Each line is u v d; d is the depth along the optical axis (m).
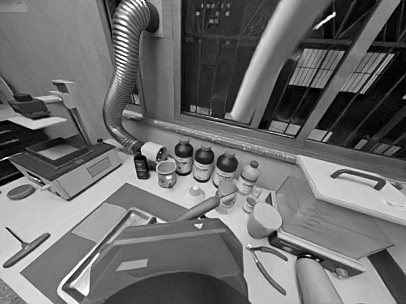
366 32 0.312
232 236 0.107
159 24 0.460
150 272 0.067
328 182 0.296
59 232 0.380
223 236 0.105
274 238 0.379
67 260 0.329
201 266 0.069
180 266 0.071
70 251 0.344
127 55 0.397
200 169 0.545
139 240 0.095
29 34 0.666
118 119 0.582
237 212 0.490
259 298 0.307
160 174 0.511
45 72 0.777
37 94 0.937
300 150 0.503
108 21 0.553
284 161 0.525
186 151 0.540
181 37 0.461
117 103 0.505
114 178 0.571
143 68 0.572
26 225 0.387
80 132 0.535
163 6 0.432
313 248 0.345
